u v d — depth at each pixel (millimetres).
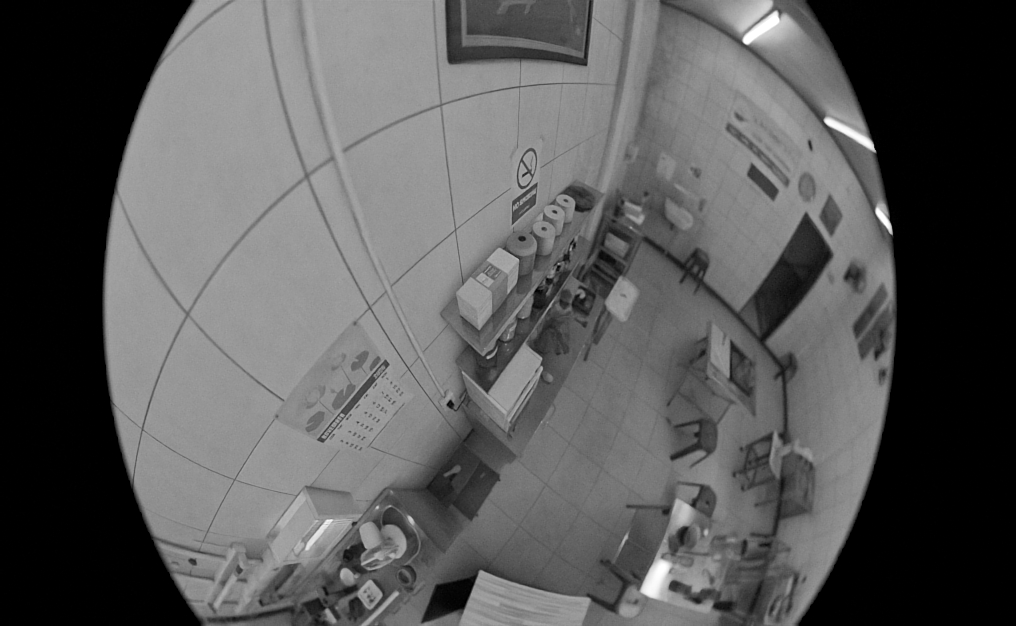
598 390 2157
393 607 610
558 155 936
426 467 1362
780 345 1879
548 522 1529
